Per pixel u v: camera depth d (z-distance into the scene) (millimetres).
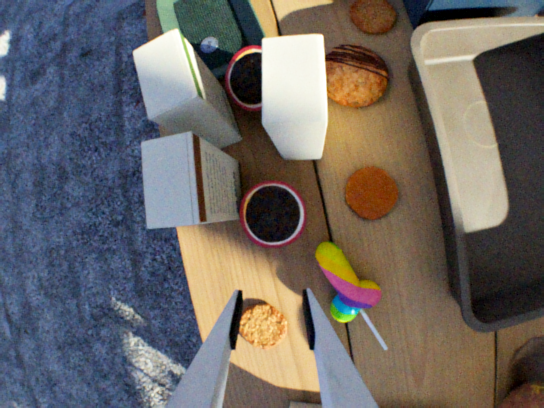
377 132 268
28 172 1456
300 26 284
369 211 264
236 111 298
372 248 269
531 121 229
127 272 1302
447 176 205
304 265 283
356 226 273
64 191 1390
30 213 1447
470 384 243
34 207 1444
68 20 1429
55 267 1424
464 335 247
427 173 258
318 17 280
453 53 239
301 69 160
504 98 236
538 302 193
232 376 298
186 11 307
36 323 1453
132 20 1317
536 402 171
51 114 1443
